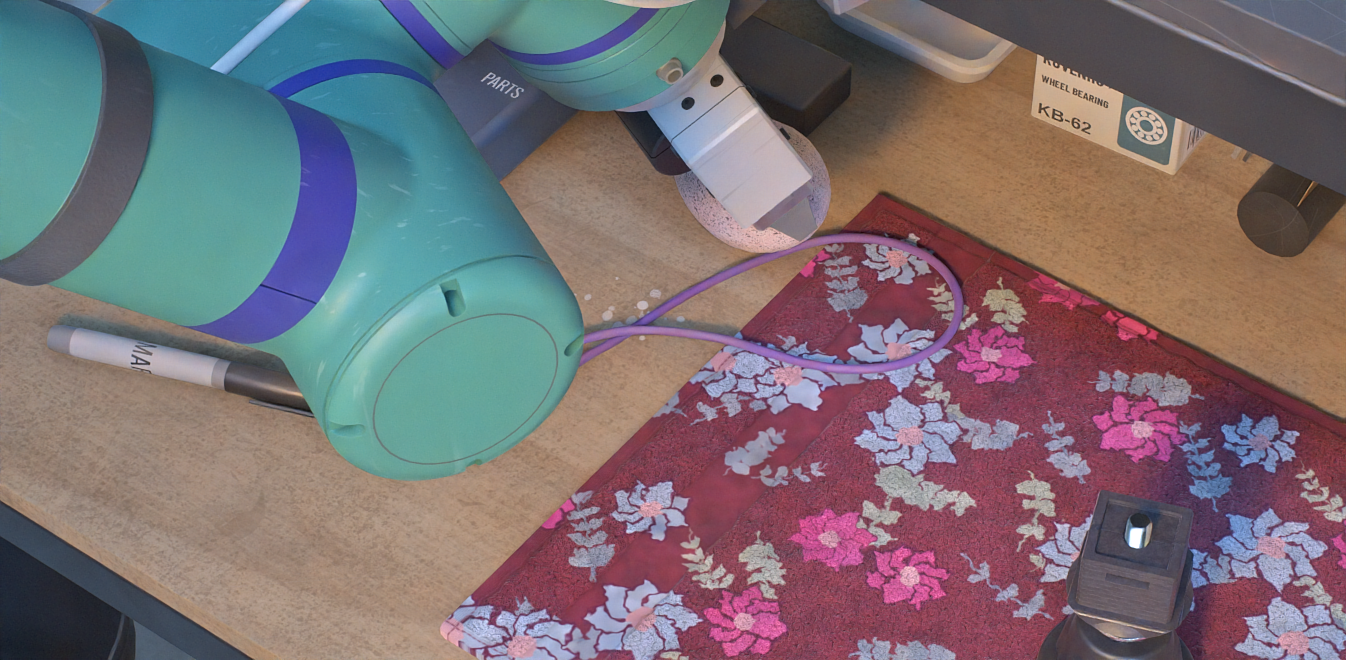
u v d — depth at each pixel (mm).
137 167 997
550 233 1513
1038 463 1404
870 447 1411
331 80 1133
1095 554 1243
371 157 1086
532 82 1271
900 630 1340
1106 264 1496
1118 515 1259
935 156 1548
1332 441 1413
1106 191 1530
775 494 1393
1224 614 1345
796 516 1384
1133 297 1481
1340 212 1519
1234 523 1380
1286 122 785
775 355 1446
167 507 1396
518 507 1395
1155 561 1243
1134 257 1499
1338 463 1404
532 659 1331
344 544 1381
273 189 1041
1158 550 1247
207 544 1381
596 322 1472
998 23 827
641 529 1379
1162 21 792
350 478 1407
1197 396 1432
